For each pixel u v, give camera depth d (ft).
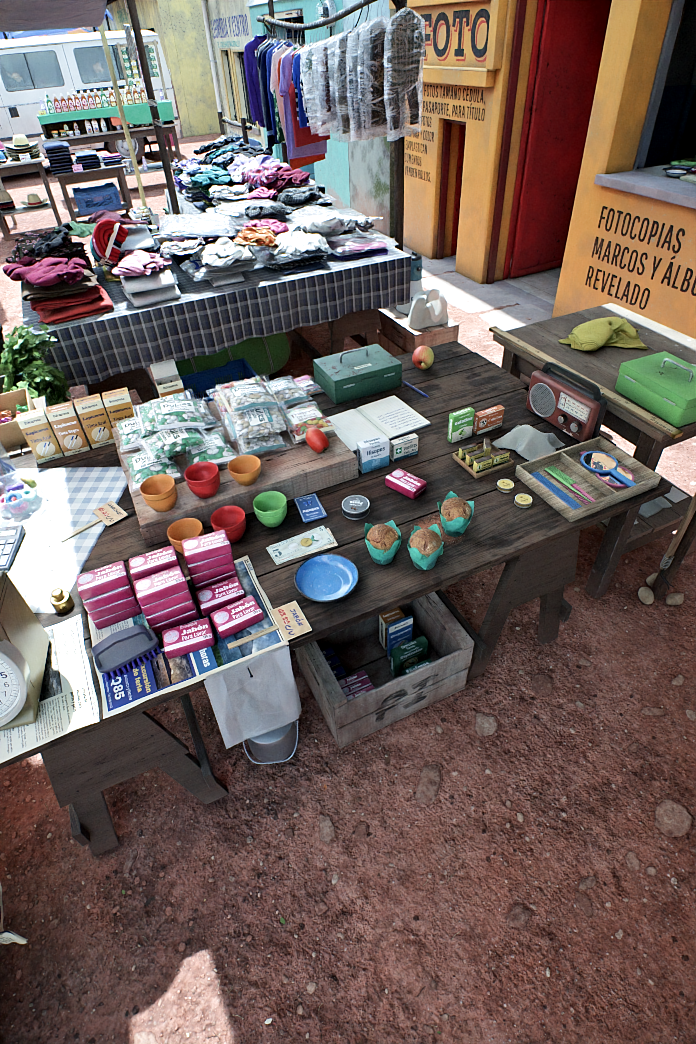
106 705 3.475
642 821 4.933
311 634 3.822
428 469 5.141
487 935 4.366
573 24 11.824
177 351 8.598
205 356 10.300
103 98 23.316
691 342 6.429
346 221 9.521
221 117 16.701
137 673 3.641
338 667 6.014
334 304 9.219
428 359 6.426
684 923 4.345
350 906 4.561
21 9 9.965
